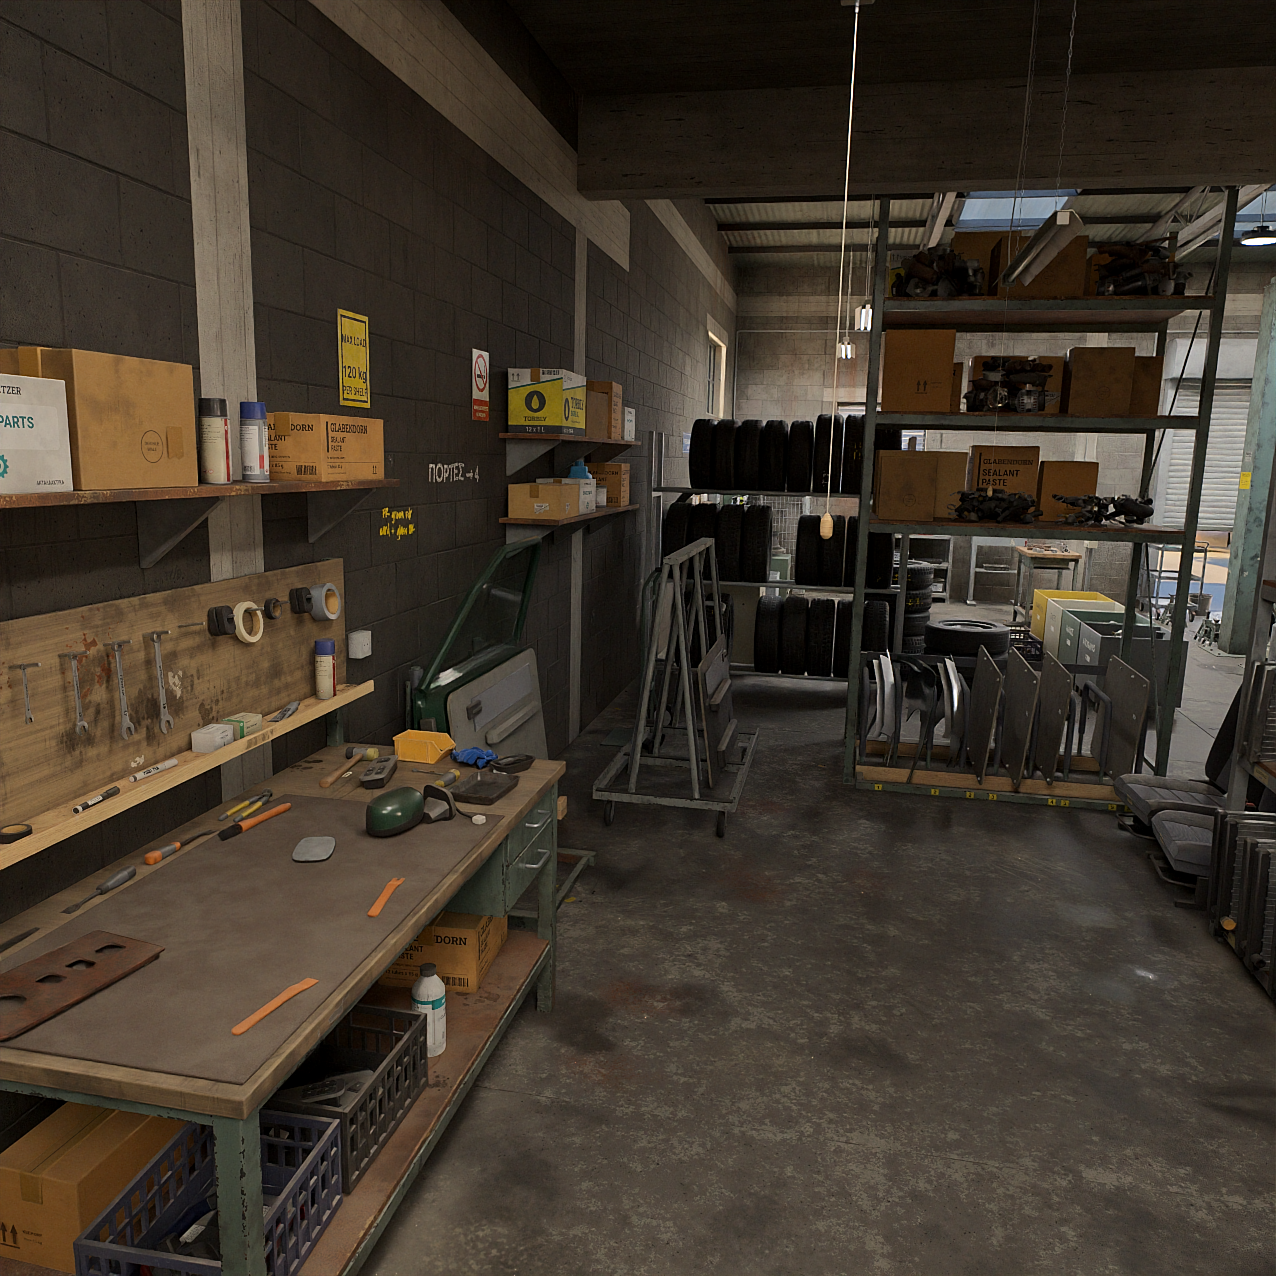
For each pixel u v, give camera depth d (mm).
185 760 2468
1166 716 5416
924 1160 2698
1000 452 5846
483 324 4546
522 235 4989
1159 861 4793
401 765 3182
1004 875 4583
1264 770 3649
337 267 3253
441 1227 2422
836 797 5587
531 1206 2497
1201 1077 3097
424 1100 2482
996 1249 2398
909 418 5418
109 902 2170
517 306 4979
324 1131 2138
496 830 2656
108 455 1985
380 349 3581
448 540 4301
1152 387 5642
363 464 2998
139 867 2368
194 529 2625
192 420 2218
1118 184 5457
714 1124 2822
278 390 2963
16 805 2027
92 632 2203
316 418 2731
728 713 5779
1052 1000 3522
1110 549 13356
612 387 5758
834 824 5172
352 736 3552
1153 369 5626
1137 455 13095
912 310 5330
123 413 2015
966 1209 2524
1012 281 4667
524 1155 2678
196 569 2640
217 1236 1976
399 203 3656
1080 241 5160
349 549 3448
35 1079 1611
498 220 4652
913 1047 3218
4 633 1972
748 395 13946
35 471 1799
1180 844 4255
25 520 2080
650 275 8056
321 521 3155
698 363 10765
